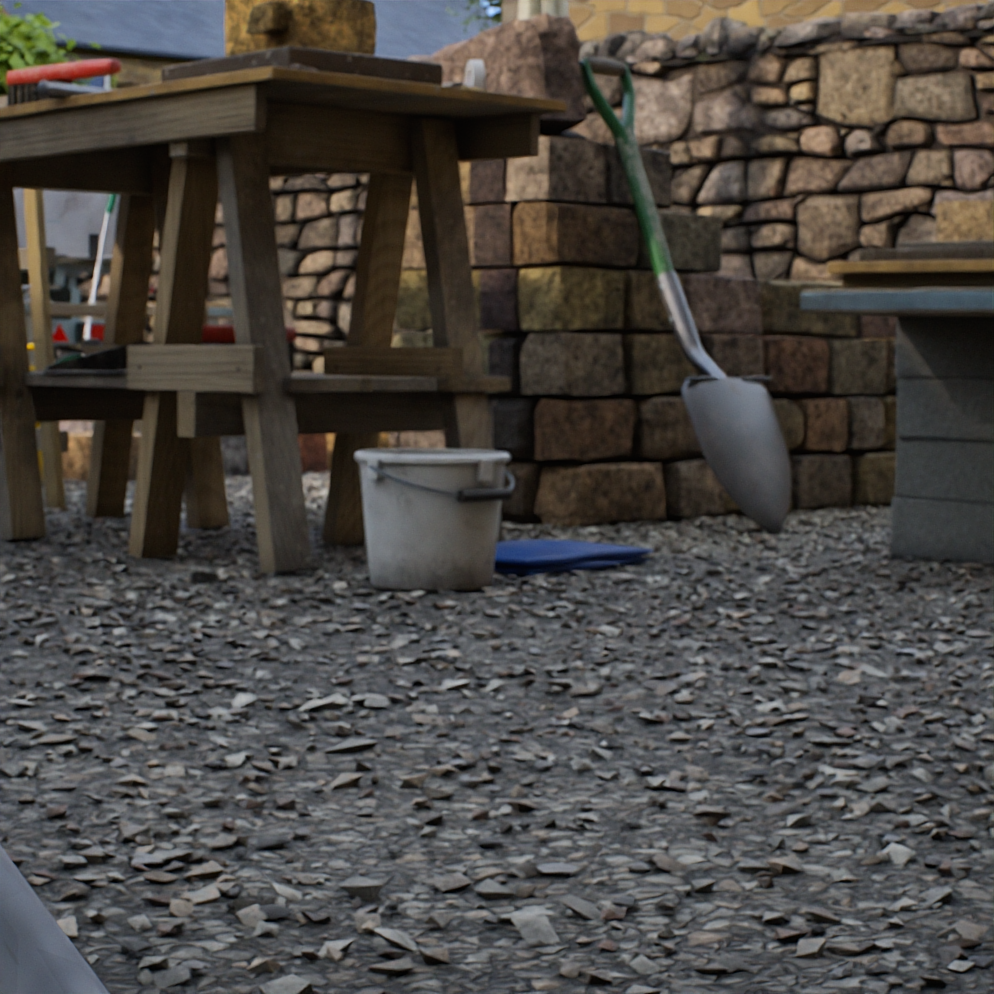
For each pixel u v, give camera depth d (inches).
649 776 69.44
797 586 125.19
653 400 172.55
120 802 63.65
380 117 140.92
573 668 92.65
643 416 172.00
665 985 45.75
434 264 141.30
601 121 386.40
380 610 113.05
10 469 149.64
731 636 103.86
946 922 50.90
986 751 71.91
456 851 58.45
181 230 134.51
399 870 56.33
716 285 178.14
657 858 56.34
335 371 147.26
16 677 88.66
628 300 171.48
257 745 73.59
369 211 145.53
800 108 354.76
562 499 166.61
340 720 79.56
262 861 57.04
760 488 161.21
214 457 161.78
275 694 84.95
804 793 66.57
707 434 160.31
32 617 105.77
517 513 169.05
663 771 70.34
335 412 139.80
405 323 177.80
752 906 52.51
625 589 122.78
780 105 359.93
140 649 96.32
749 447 161.89
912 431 143.13
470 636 102.60
